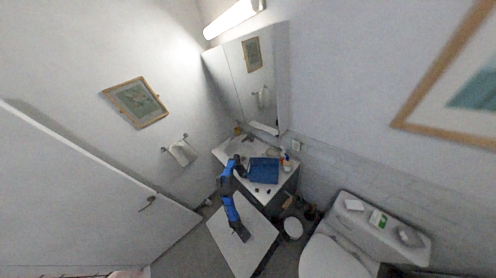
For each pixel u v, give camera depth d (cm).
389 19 31.1
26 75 52.1
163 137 106.7
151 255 133.5
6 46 46.3
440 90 30.9
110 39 65.3
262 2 49.9
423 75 32.3
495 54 22.9
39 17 48.8
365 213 68.4
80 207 73.3
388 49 34.4
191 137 125.2
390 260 63.9
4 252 59.1
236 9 53.7
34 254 67.8
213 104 126.9
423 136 39.3
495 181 32.5
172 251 144.7
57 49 55.1
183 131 117.0
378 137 50.0
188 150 119.0
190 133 122.7
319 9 40.3
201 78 108.4
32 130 49.9
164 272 130.3
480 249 43.2
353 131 56.6
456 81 28.3
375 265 74.9
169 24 79.4
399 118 40.1
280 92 65.6
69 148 59.8
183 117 111.7
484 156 31.7
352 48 40.2
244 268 65.0
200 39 95.2
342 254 80.0
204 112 123.8
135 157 97.8
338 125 60.6
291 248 120.3
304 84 61.5
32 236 64.0
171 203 118.8
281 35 49.8
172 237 142.2
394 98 39.5
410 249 53.5
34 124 49.9
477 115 28.6
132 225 102.3
